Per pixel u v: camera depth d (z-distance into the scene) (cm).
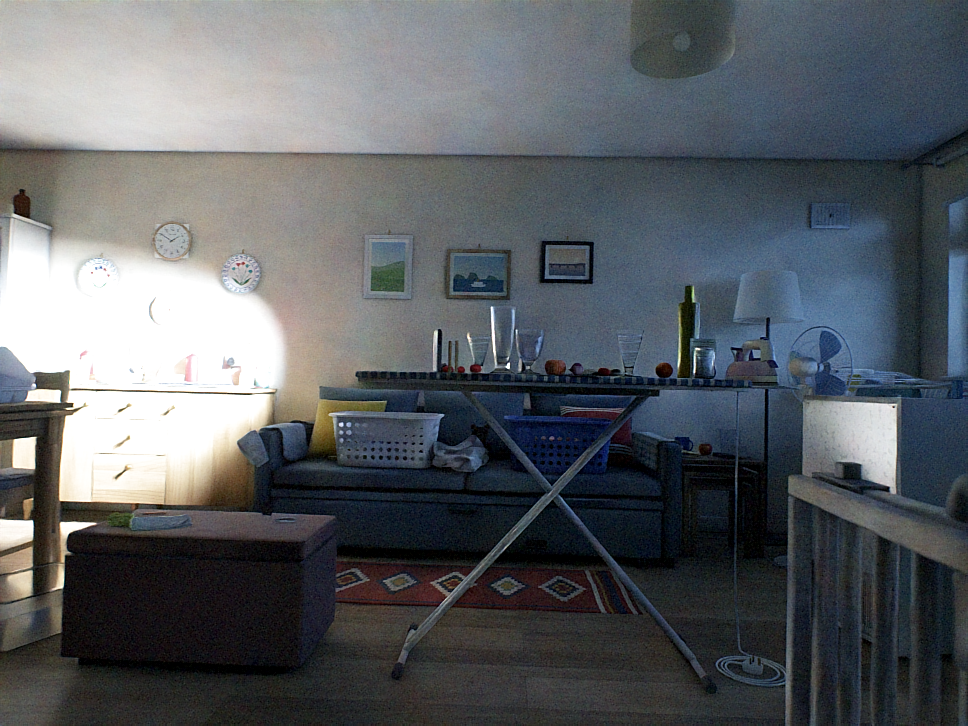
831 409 251.5
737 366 219.0
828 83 311.5
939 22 258.1
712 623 249.0
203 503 381.5
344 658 209.2
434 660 209.5
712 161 416.5
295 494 327.5
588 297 417.2
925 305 404.3
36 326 421.1
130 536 197.6
